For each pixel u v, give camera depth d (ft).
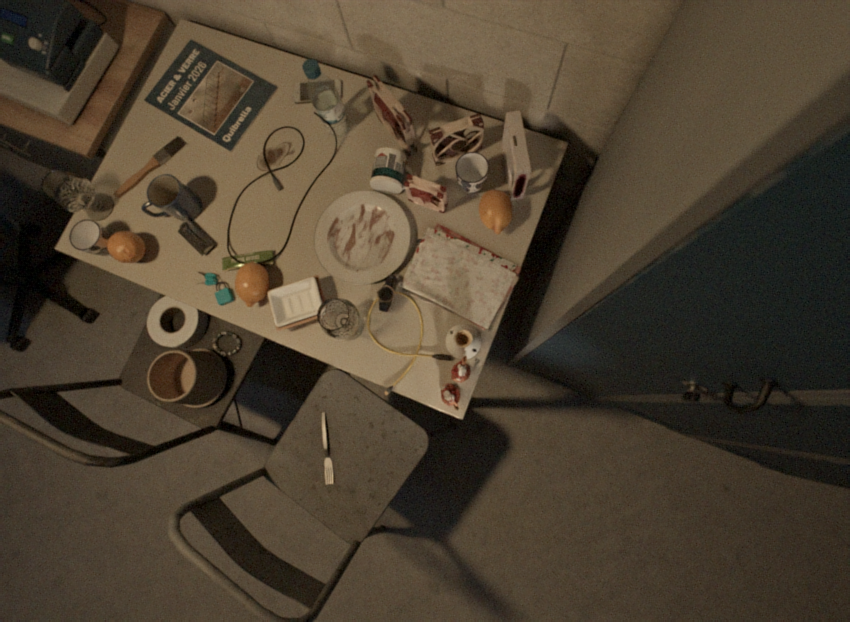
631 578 5.181
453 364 3.355
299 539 5.527
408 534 5.445
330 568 5.440
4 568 5.727
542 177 3.568
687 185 1.048
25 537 5.778
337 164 3.721
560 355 3.412
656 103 1.901
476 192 3.586
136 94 4.259
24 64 3.724
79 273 6.393
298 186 3.711
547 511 5.376
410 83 3.798
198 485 5.735
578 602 5.177
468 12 2.869
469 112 3.717
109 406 6.009
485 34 2.985
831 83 0.608
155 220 3.752
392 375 3.374
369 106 3.796
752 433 3.361
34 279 6.032
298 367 5.915
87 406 6.032
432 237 3.515
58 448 3.092
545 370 4.579
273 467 4.253
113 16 4.241
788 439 3.042
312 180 3.711
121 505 5.761
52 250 6.490
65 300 6.026
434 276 3.457
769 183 0.832
